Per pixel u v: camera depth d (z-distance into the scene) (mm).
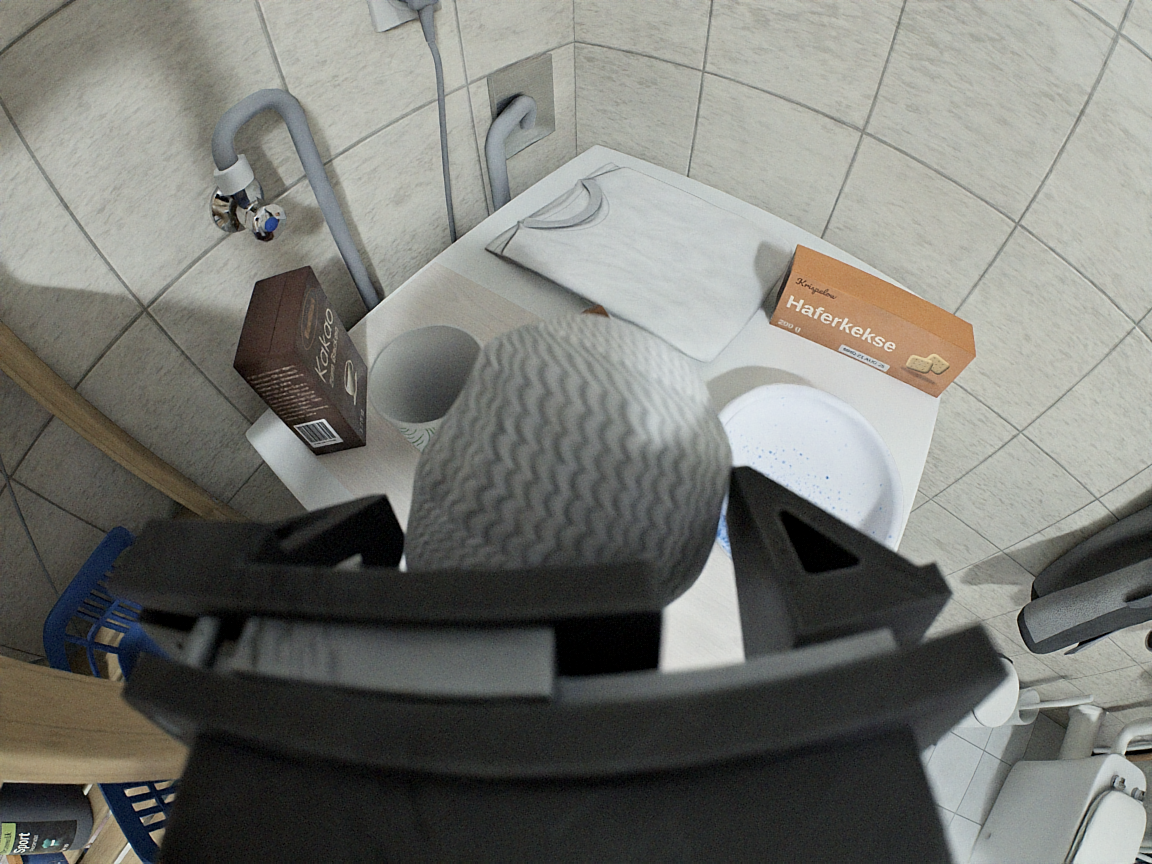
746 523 95
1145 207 203
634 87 536
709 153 553
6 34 76
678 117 537
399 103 395
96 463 300
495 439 89
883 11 283
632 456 87
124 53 163
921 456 377
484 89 468
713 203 555
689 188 571
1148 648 357
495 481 89
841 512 345
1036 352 411
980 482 605
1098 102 185
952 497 671
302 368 293
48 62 117
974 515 656
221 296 356
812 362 430
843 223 503
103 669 302
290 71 285
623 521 88
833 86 383
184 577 53
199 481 425
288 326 287
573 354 92
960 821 729
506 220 540
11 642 230
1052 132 245
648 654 52
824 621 67
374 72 350
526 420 88
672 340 419
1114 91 164
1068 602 448
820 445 374
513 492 88
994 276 400
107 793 168
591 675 55
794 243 519
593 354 93
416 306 472
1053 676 715
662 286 461
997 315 427
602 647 51
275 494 542
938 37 266
